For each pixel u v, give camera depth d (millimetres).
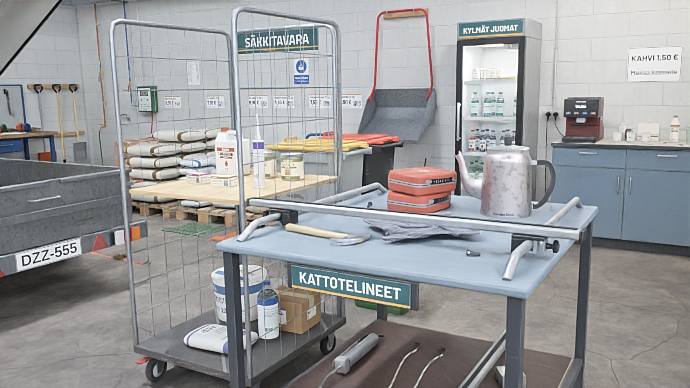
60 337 3499
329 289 1809
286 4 6996
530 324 3572
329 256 1832
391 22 6373
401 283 1680
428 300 4003
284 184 2849
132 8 8260
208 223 6426
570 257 4943
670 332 3423
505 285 1541
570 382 2393
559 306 3854
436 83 6229
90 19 8722
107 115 8867
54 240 3786
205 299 4095
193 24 7755
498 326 3550
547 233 1730
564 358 2570
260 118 7452
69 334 3540
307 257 1839
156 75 8233
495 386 2341
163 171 6769
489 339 3370
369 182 4493
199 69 7826
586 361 3082
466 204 2603
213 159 6418
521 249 1667
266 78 7309
